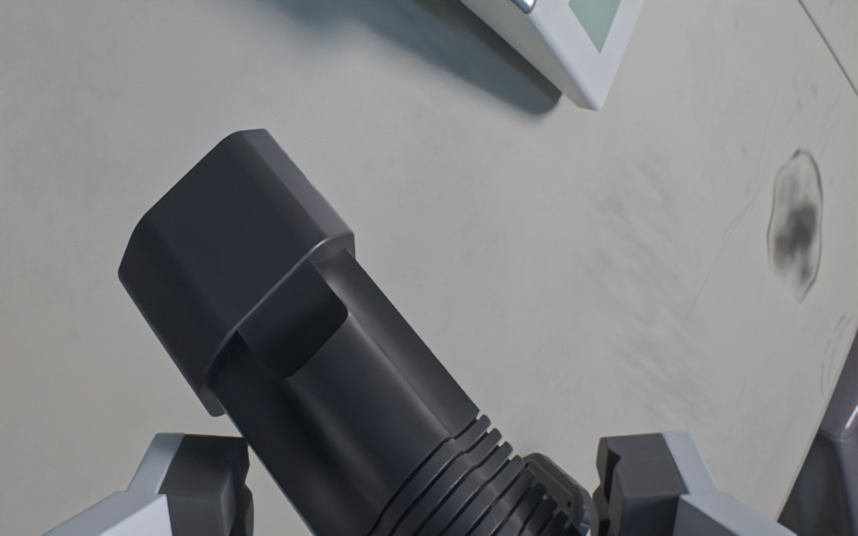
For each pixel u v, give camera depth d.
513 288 0.427
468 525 0.095
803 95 0.482
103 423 0.369
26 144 0.332
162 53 0.344
